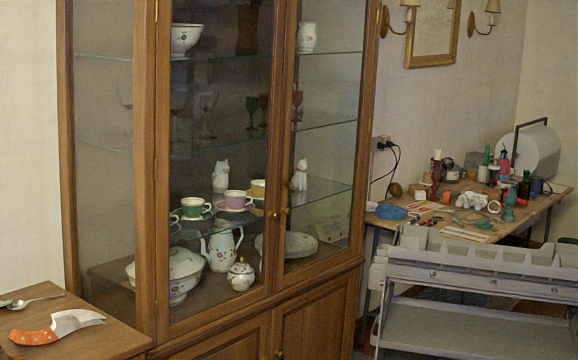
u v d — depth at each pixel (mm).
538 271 1817
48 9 1869
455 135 4149
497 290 1933
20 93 1856
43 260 2027
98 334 1726
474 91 4249
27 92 1873
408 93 3575
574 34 4534
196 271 2117
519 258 2197
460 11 3792
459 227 3149
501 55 4495
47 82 1917
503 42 4481
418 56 3551
